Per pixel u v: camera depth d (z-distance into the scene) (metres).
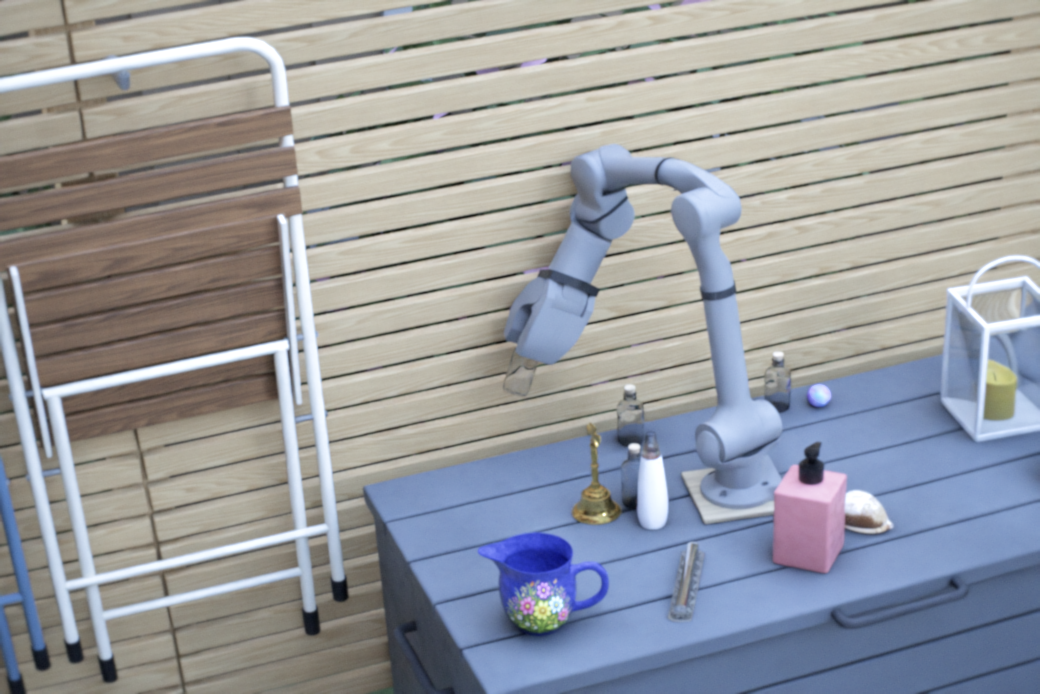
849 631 2.783
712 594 2.753
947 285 3.360
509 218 3.010
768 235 3.185
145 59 2.622
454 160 2.932
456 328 3.072
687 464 3.042
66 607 2.995
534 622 2.656
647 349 3.213
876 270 3.294
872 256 3.277
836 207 3.205
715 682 2.741
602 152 2.928
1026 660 2.943
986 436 3.055
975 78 3.176
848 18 3.044
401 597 3.013
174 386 2.901
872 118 3.146
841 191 3.193
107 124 2.724
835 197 3.195
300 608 3.225
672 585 2.775
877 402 3.173
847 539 2.851
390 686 3.366
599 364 3.194
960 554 2.805
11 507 2.883
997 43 3.159
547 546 2.699
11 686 3.062
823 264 3.251
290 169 2.758
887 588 2.745
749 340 3.273
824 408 3.165
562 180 3.010
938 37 3.117
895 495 2.942
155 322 2.821
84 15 2.638
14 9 2.602
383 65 2.823
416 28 2.812
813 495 2.731
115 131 2.733
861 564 2.796
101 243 2.715
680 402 3.286
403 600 3.004
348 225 2.925
